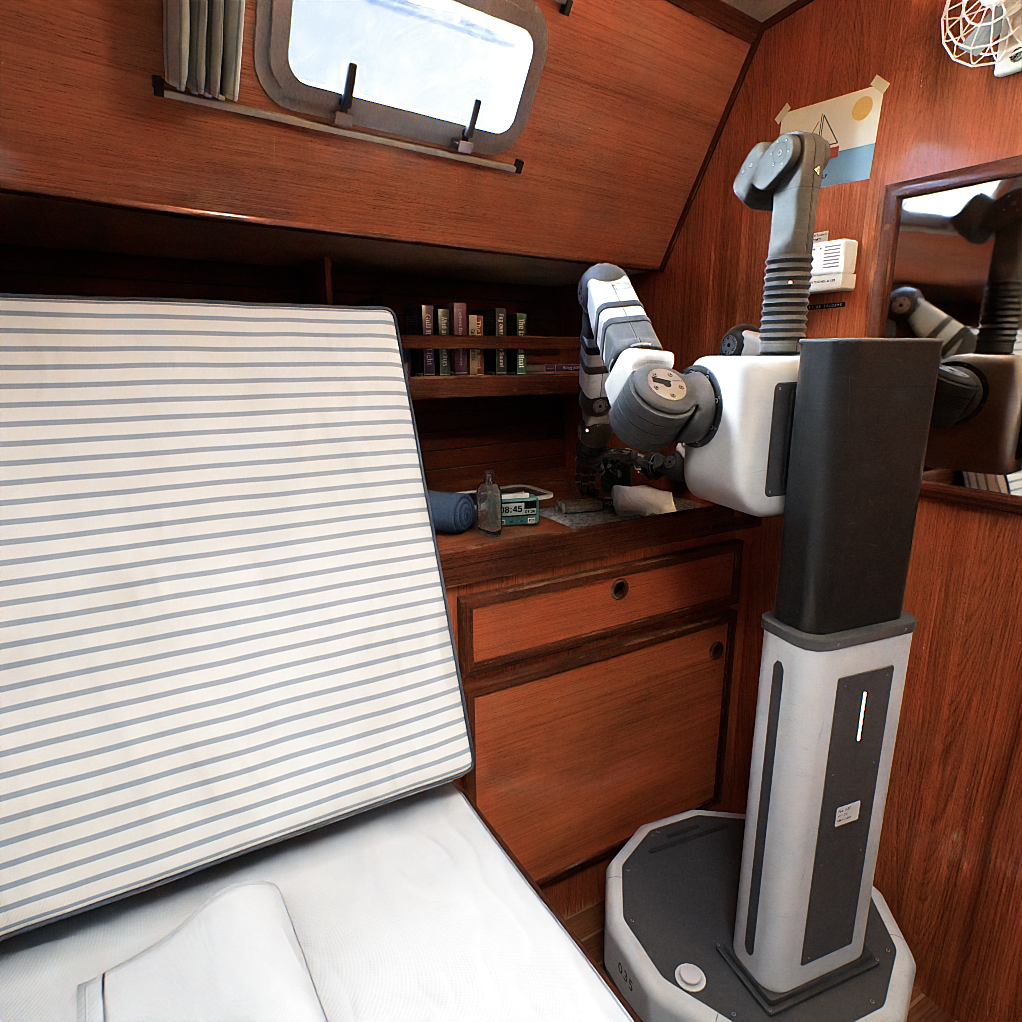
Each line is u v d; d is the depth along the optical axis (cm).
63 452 72.7
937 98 104.5
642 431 90.7
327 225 109.2
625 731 137.7
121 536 74.2
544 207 130.9
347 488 87.6
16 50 73.9
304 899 77.0
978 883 114.1
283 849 84.6
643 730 140.6
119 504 74.6
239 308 85.5
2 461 69.9
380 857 83.2
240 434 82.1
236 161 95.4
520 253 134.9
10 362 71.9
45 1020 63.2
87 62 78.5
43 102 78.2
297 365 87.0
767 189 93.6
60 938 71.8
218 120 90.8
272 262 147.3
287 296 154.3
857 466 81.3
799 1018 96.6
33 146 80.3
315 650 82.4
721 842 131.4
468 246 126.9
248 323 85.3
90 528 72.8
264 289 151.2
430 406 178.6
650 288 166.4
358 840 86.2
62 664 69.9
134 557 74.4
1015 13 89.7
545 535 116.0
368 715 84.0
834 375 78.6
